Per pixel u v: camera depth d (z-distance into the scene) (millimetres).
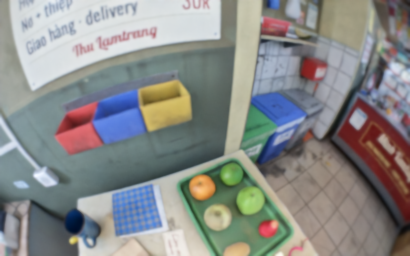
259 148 1155
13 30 94
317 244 760
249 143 985
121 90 362
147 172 621
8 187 281
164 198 455
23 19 101
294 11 817
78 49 241
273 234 311
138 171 594
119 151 488
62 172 423
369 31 657
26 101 226
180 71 401
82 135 280
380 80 1890
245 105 598
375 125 902
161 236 358
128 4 230
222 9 321
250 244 328
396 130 618
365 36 674
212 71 439
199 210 421
